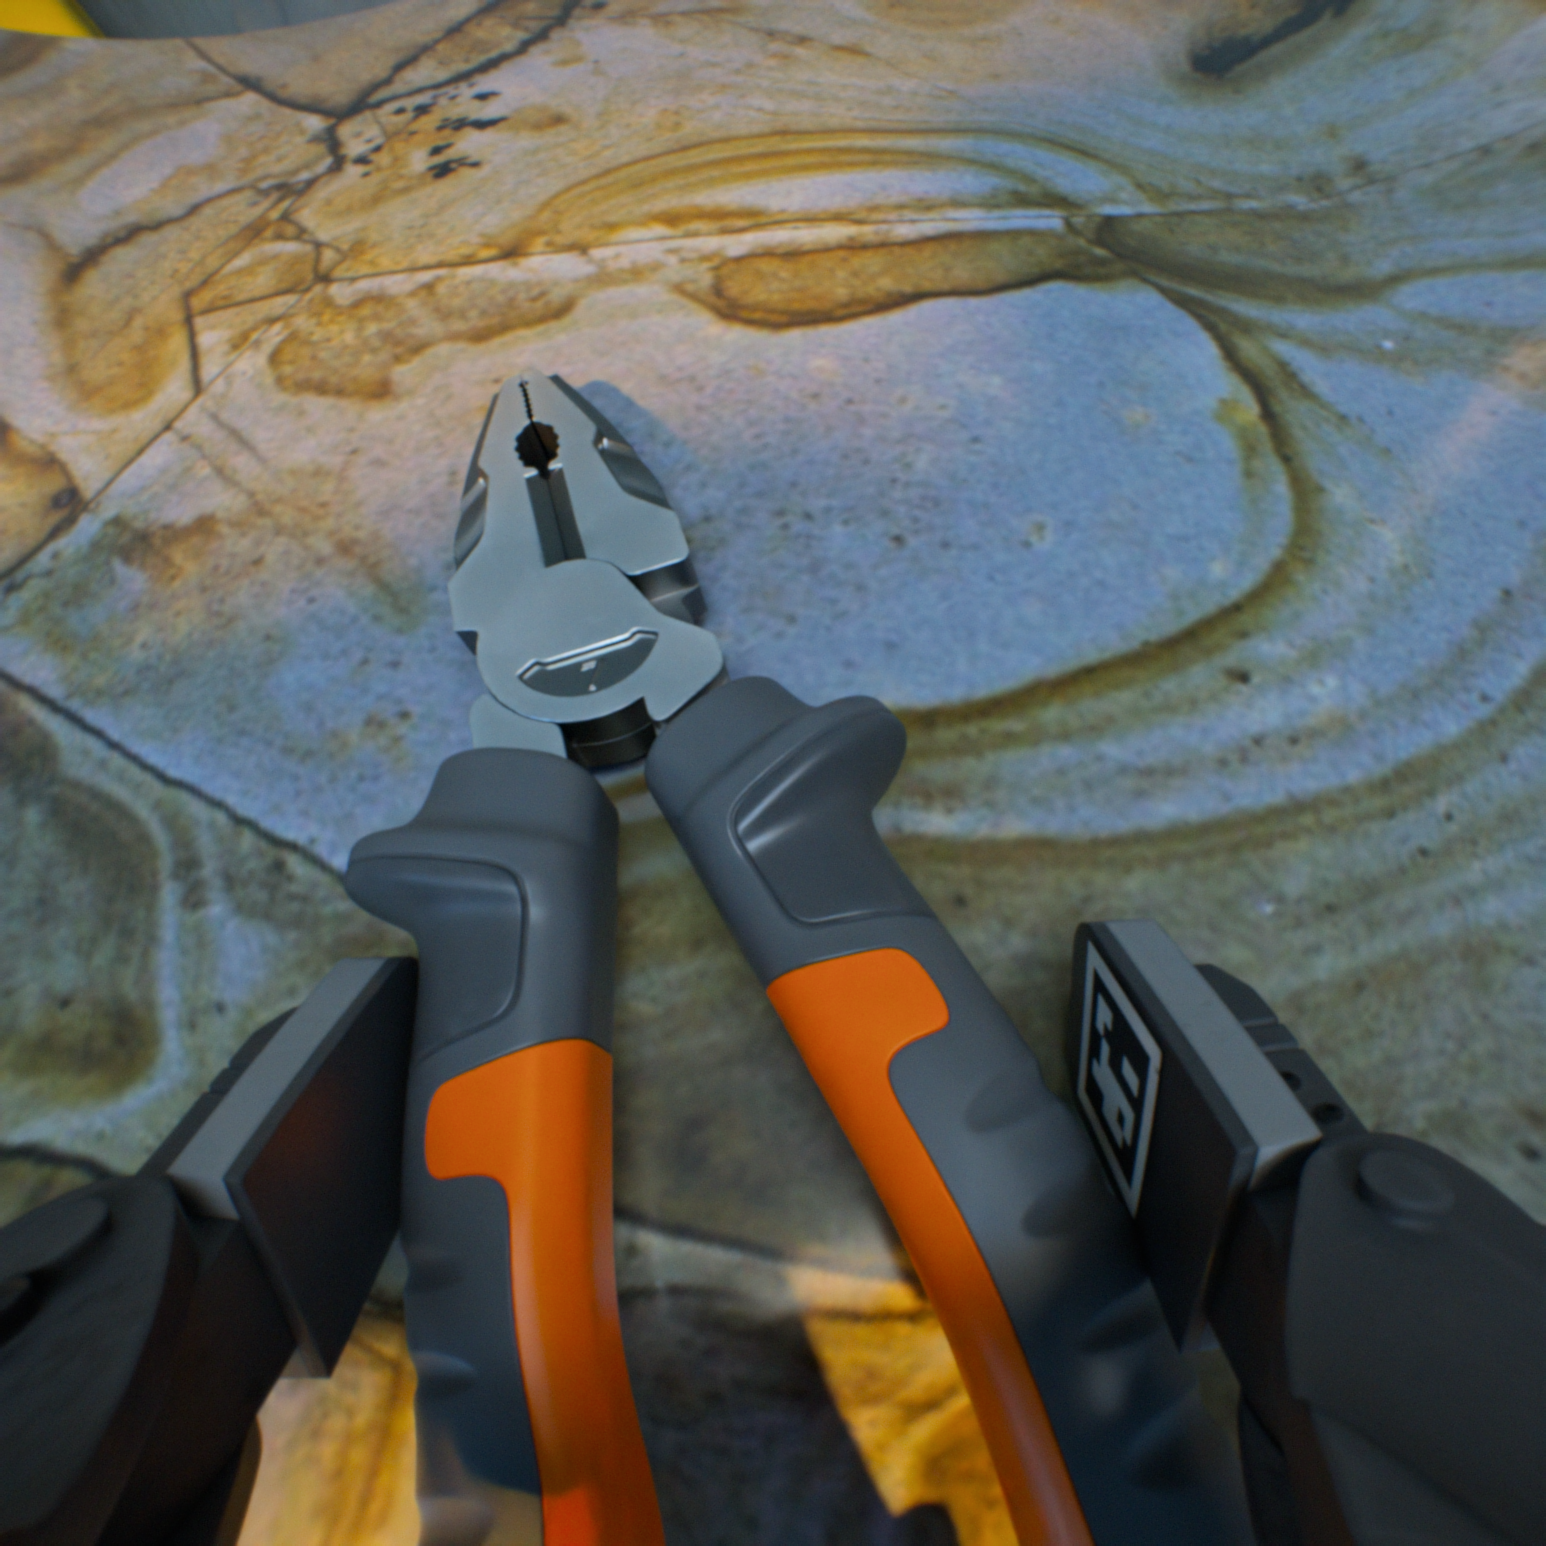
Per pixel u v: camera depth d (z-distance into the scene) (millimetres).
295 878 113
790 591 129
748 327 153
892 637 125
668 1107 100
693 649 106
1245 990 81
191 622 132
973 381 146
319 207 183
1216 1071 64
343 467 144
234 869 114
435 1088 81
